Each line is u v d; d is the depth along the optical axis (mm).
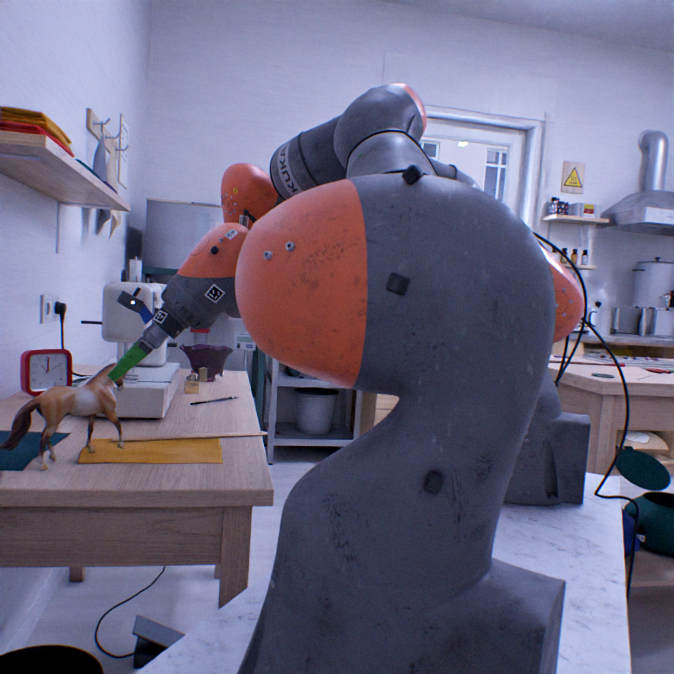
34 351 1422
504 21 3940
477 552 413
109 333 1283
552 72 4056
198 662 543
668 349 3951
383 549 392
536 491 1037
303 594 415
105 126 2435
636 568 1966
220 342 3803
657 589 2247
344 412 3990
